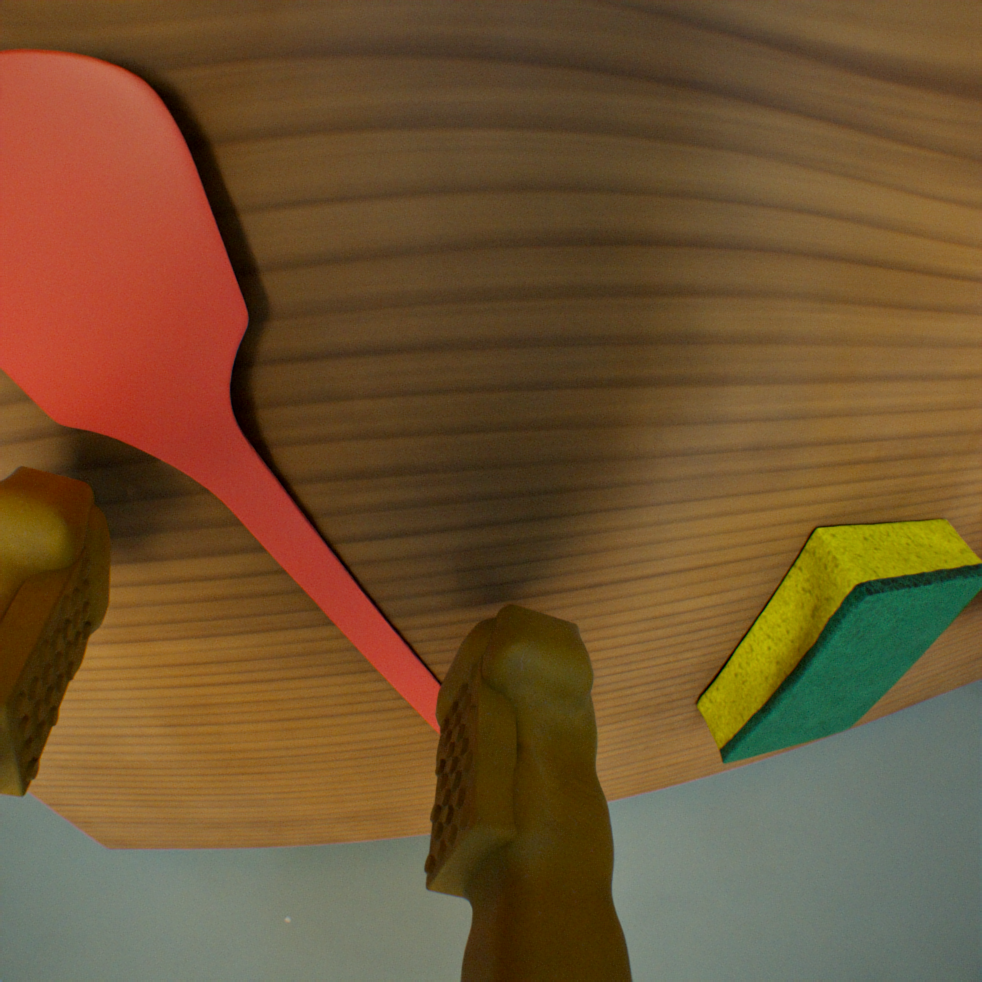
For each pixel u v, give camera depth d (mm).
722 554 134
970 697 279
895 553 131
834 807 239
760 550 137
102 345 72
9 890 198
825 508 132
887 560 128
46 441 85
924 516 145
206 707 139
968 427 125
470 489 108
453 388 94
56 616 64
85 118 54
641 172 77
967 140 78
